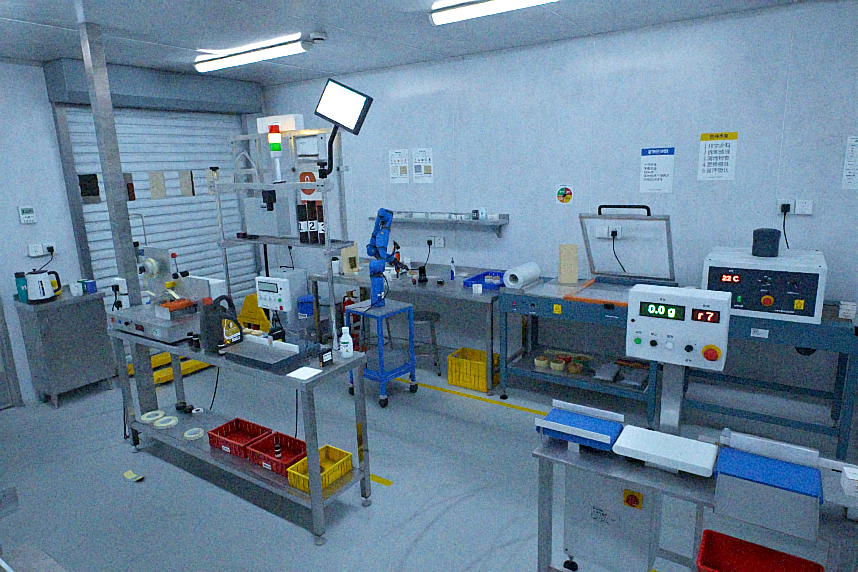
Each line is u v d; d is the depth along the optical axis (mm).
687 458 1688
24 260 3972
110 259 4458
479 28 3390
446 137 4501
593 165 3879
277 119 2689
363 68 4655
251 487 2908
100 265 4384
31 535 2582
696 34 3371
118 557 2414
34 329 3838
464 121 4379
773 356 3486
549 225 4153
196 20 2985
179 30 3184
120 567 2352
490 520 2574
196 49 3696
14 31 3079
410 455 3171
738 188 3410
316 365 2449
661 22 3397
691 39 3392
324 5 2787
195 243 5078
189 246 5041
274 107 5545
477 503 2705
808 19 3058
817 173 3173
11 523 2677
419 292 4086
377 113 4843
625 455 1770
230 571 2306
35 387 4050
